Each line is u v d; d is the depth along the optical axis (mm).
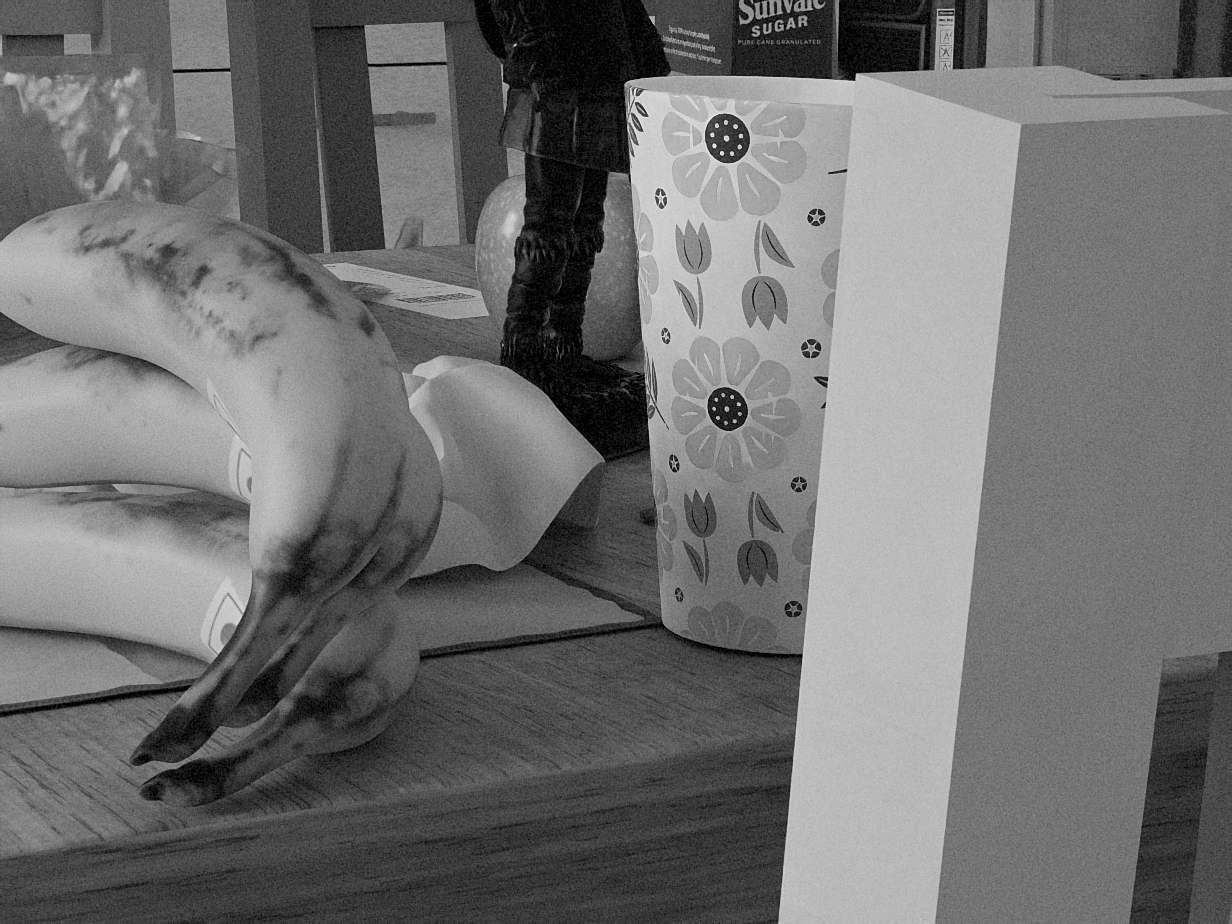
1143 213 389
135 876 633
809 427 753
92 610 755
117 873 631
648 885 788
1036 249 381
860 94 401
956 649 395
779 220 738
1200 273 397
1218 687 430
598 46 992
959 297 388
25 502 772
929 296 393
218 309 684
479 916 765
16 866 620
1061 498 395
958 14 4684
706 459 763
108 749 689
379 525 652
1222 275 410
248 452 716
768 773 708
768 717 720
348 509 646
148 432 744
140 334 710
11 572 765
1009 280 380
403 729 707
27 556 762
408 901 754
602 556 879
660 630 797
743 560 765
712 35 1101
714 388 756
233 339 677
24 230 753
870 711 413
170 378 740
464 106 1826
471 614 807
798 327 745
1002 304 381
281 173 1734
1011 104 387
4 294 754
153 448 746
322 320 671
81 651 766
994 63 4323
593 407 1003
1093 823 415
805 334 746
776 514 760
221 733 703
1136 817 419
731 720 717
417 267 1459
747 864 802
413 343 1242
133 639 753
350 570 651
